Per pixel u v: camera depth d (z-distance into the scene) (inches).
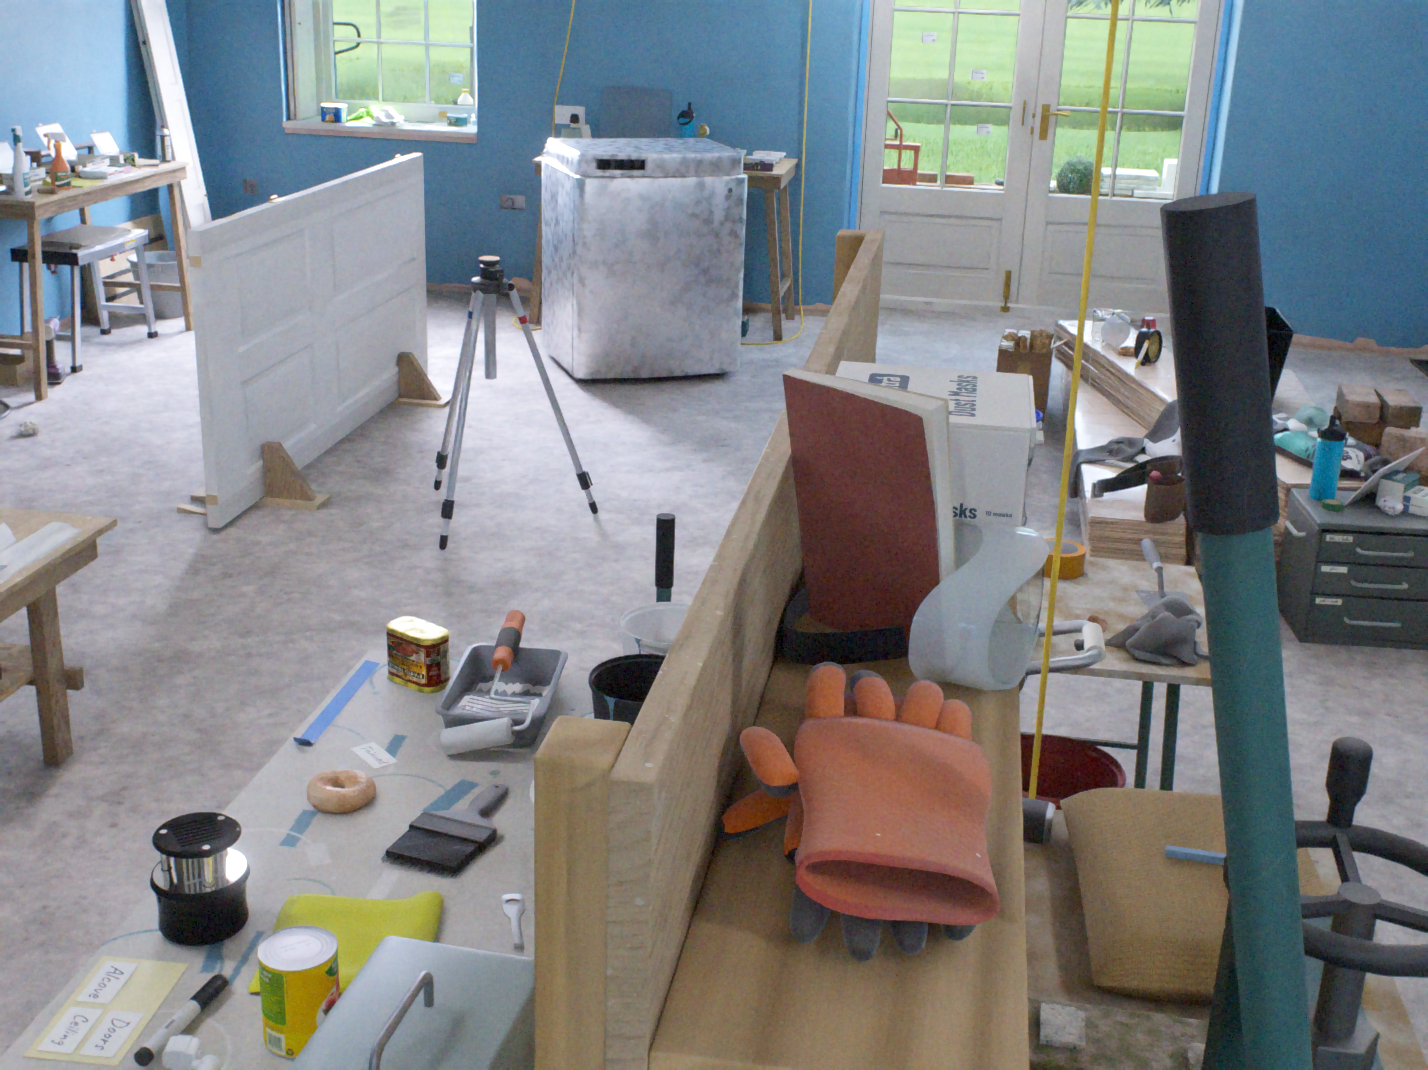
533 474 230.07
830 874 28.04
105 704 157.87
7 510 148.15
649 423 256.45
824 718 32.44
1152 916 66.63
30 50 283.01
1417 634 181.01
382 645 173.18
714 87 323.84
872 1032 26.40
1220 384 23.13
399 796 82.57
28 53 282.50
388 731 89.23
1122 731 160.04
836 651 38.20
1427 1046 114.88
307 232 221.48
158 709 157.26
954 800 29.71
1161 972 64.74
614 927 25.10
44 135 254.50
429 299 337.56
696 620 30.00
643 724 25.95
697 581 193.70
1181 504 194.33
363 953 69.40
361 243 241.45
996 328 330.33
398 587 188.66
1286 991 26.19
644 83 325.78
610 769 24.75
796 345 310.11
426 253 344.36
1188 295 22.95
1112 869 69.98
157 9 319.85
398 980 49.51
